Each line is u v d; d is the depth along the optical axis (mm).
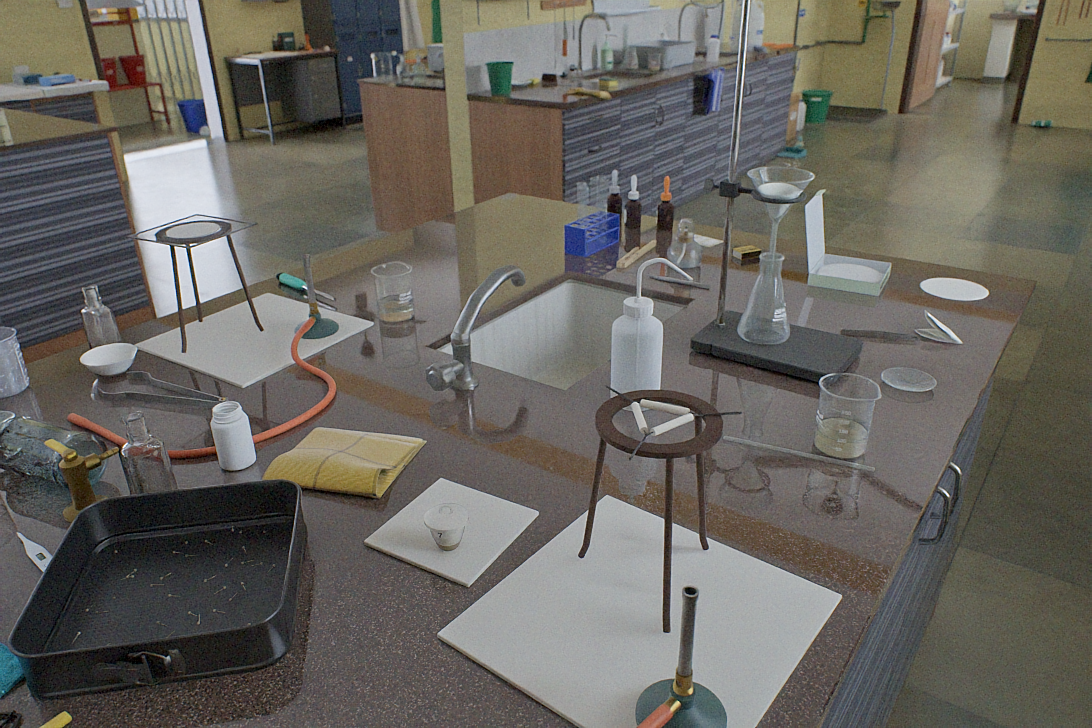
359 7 8255
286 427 1194
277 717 742
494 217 2177
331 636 830
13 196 3315
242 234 5165
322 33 8186
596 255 1881
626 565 909
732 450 1127
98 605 877
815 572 902
